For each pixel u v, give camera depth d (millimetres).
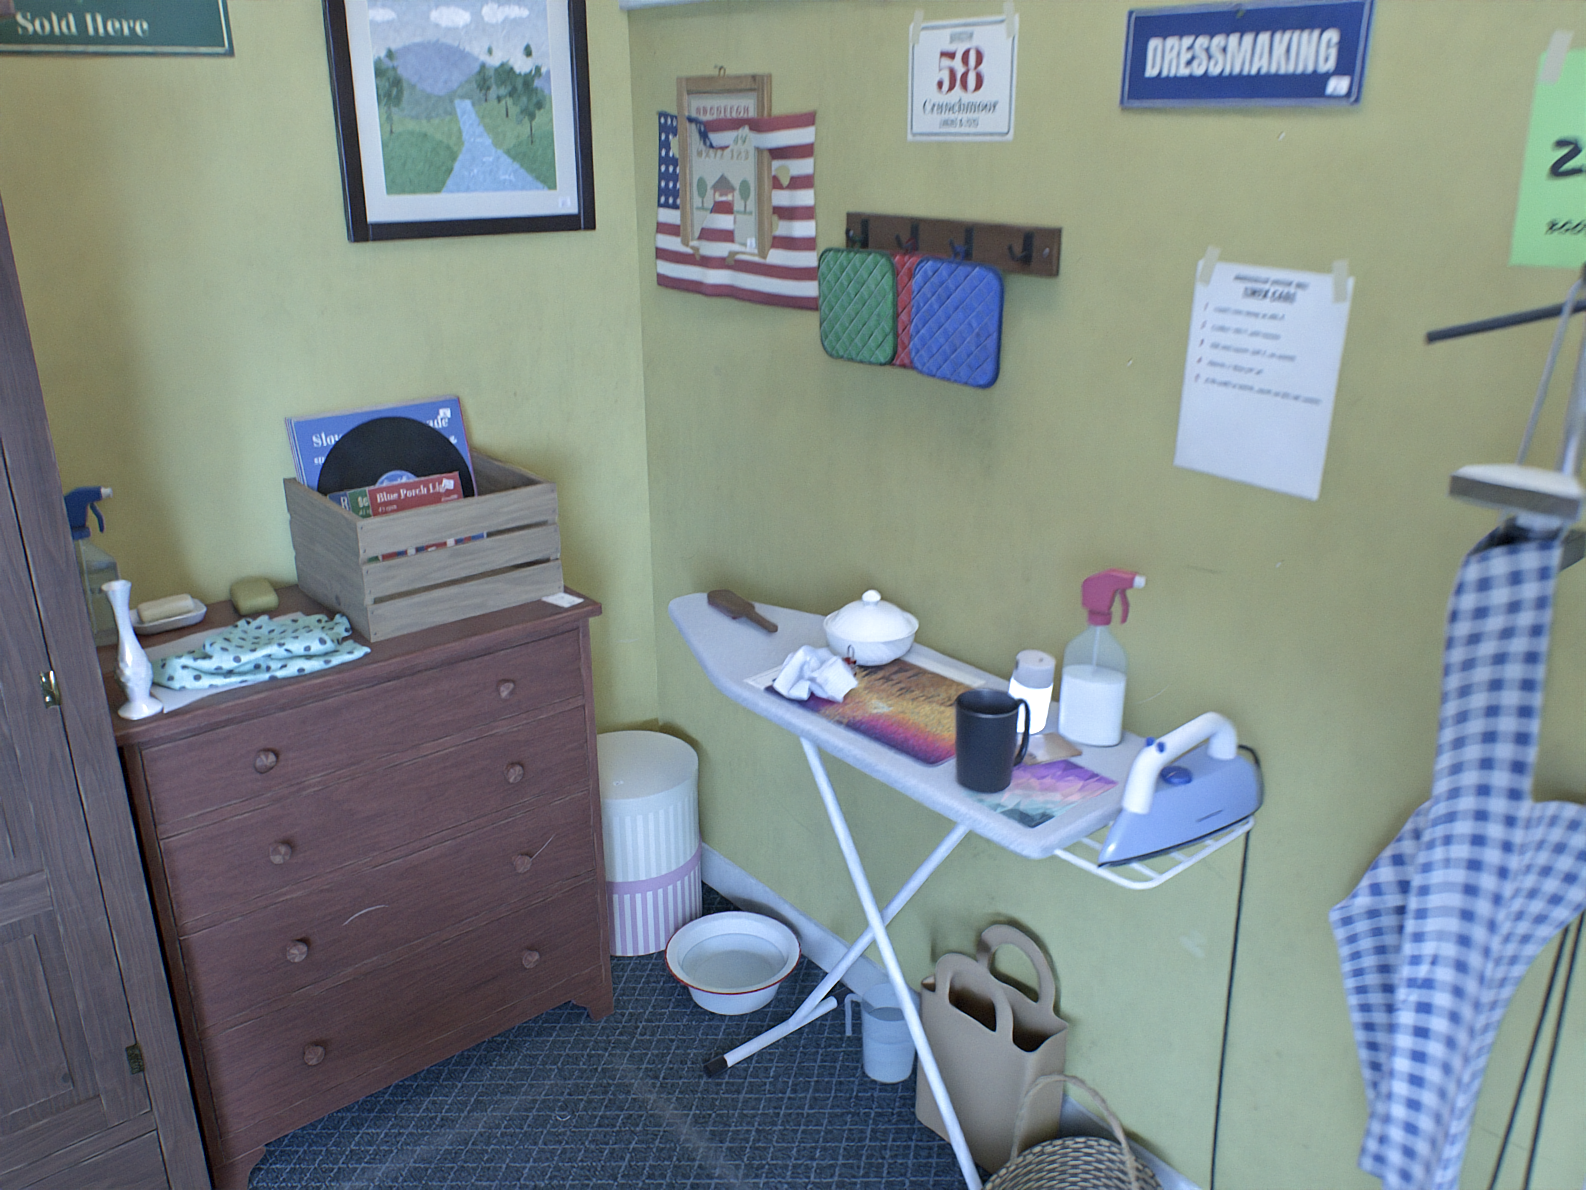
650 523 2894
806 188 2221
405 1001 2272
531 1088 2406
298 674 1990
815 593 2482
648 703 3037
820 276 2182
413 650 2088
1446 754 1299
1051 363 1909
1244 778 1678
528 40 2401
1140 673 1913
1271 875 1813
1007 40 1836
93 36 1960
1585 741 1443
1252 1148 1953
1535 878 1388
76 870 1764
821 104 2161
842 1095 2388
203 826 1949
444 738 2179
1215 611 1786
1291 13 1508
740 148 2334
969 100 1914
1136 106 1694
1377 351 1526
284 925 2079
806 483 2426
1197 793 1632
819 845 2667
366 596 2092
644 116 2559
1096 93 1743
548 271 2566
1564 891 1394
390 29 2235
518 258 2517
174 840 1924
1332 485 1609
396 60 2256
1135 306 1773
